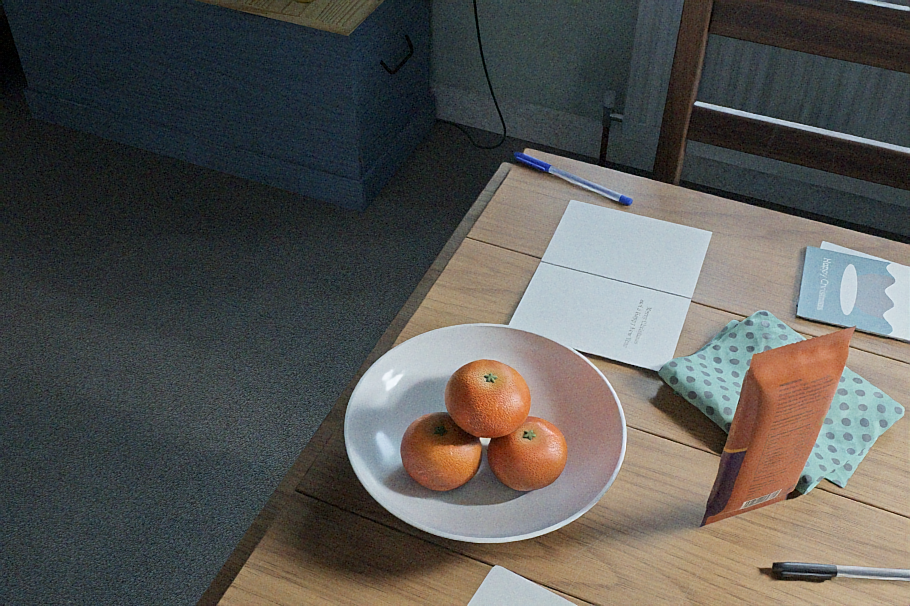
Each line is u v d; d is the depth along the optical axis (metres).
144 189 2.343
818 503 0.826
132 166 2.405
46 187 2.347
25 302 2.077
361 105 2.144
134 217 2.271
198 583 1.623
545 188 1.118
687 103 1.197
